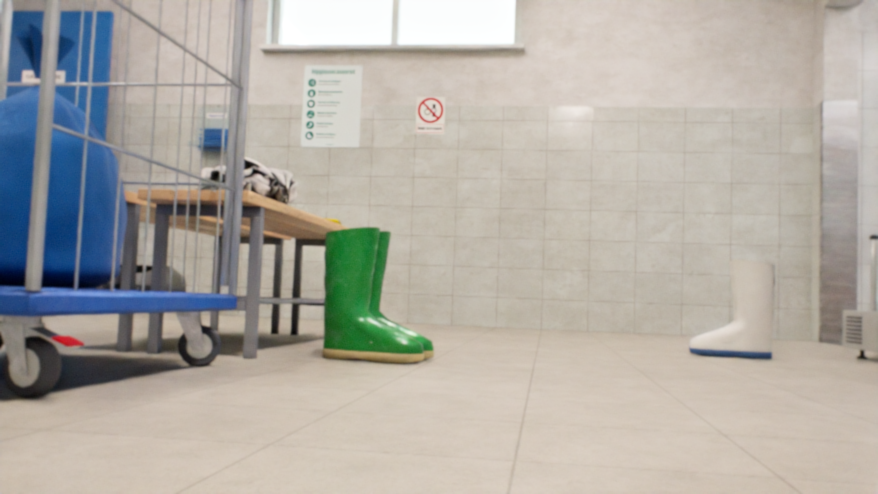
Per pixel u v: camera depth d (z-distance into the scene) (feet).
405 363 7.233
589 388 5.801
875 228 16.622
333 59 18.410
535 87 17.755
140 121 18.924
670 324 17.024
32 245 4.006
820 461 3.323
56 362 4.224
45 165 4.046
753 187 16.998
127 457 2.882
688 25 17.413
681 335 16.979
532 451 3.297
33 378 4.185
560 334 15.108
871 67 16.856
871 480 2.984
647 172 17.308
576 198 17.467
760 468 3.128
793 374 7.792
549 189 17.557
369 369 6.605
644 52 17.496
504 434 3.685
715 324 16.904
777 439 3.844
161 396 4.507
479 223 17.706
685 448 3.504
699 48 17.348
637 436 3.773
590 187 17.444
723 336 10.075
